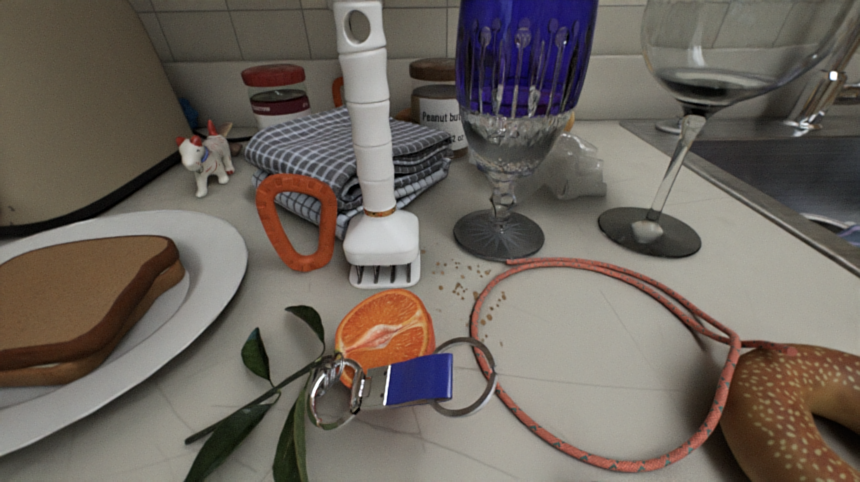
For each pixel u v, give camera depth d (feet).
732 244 0.992
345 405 0.611
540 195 1.247
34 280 0.731
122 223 0.997
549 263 0.908
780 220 1.072
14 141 0.928
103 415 0.599
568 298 0.821
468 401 0.615
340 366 0.551
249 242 1.023
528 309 0.794
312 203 1.025
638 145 1.654
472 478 0.516
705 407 0.600
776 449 0.456
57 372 0.603
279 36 1.726
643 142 1.687
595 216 1.125
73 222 1.081
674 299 0.815
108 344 0.674
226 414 0.599
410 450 0.549
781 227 1.058
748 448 0.481
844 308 0.786
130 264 0.774
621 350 0.699
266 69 1.357
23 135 0.942
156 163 1.379
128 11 1.289
